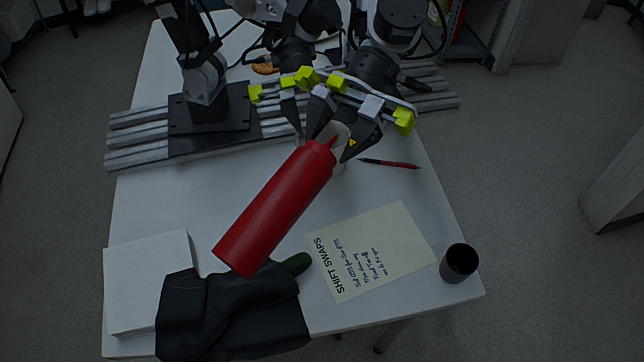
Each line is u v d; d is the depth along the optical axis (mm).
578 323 1312
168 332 565
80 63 2211
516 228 1580
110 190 1617
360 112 439
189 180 775
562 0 1945
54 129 1843
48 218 1508
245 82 897
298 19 540
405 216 742
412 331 1308
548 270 1458
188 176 781
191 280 591
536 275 1444
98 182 1641
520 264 1475
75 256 1410
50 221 1499
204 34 671
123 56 2245
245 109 827
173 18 600
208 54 681
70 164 1699
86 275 1365
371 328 1313
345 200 761
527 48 2244
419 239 712
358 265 677
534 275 1444
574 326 1306
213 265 665
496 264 1474
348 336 1293
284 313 617
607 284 1413
